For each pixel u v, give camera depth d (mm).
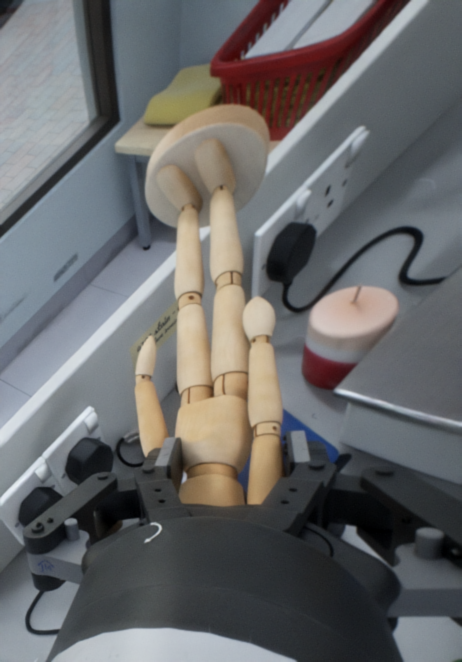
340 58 1406
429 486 164
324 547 148
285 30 1538
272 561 109
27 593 600
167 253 2195
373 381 473
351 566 139
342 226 713
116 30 1796
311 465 188
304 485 170
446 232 651
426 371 462
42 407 520
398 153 731
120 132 1992
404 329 490
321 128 590
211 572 105
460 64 700
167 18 1905
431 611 139
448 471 482
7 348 2157
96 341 533
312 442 220
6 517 513
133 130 1928
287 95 1490
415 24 600
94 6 1761
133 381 604
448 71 692
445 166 701
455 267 622
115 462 650
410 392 457
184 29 1955
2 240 1887
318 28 1477
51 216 1972
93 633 103
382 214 699
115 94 1923
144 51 1899
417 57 635
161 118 1828
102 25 1775
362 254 677
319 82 1494
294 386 614
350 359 549
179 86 1840
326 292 662
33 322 2181
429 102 706
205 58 1959
